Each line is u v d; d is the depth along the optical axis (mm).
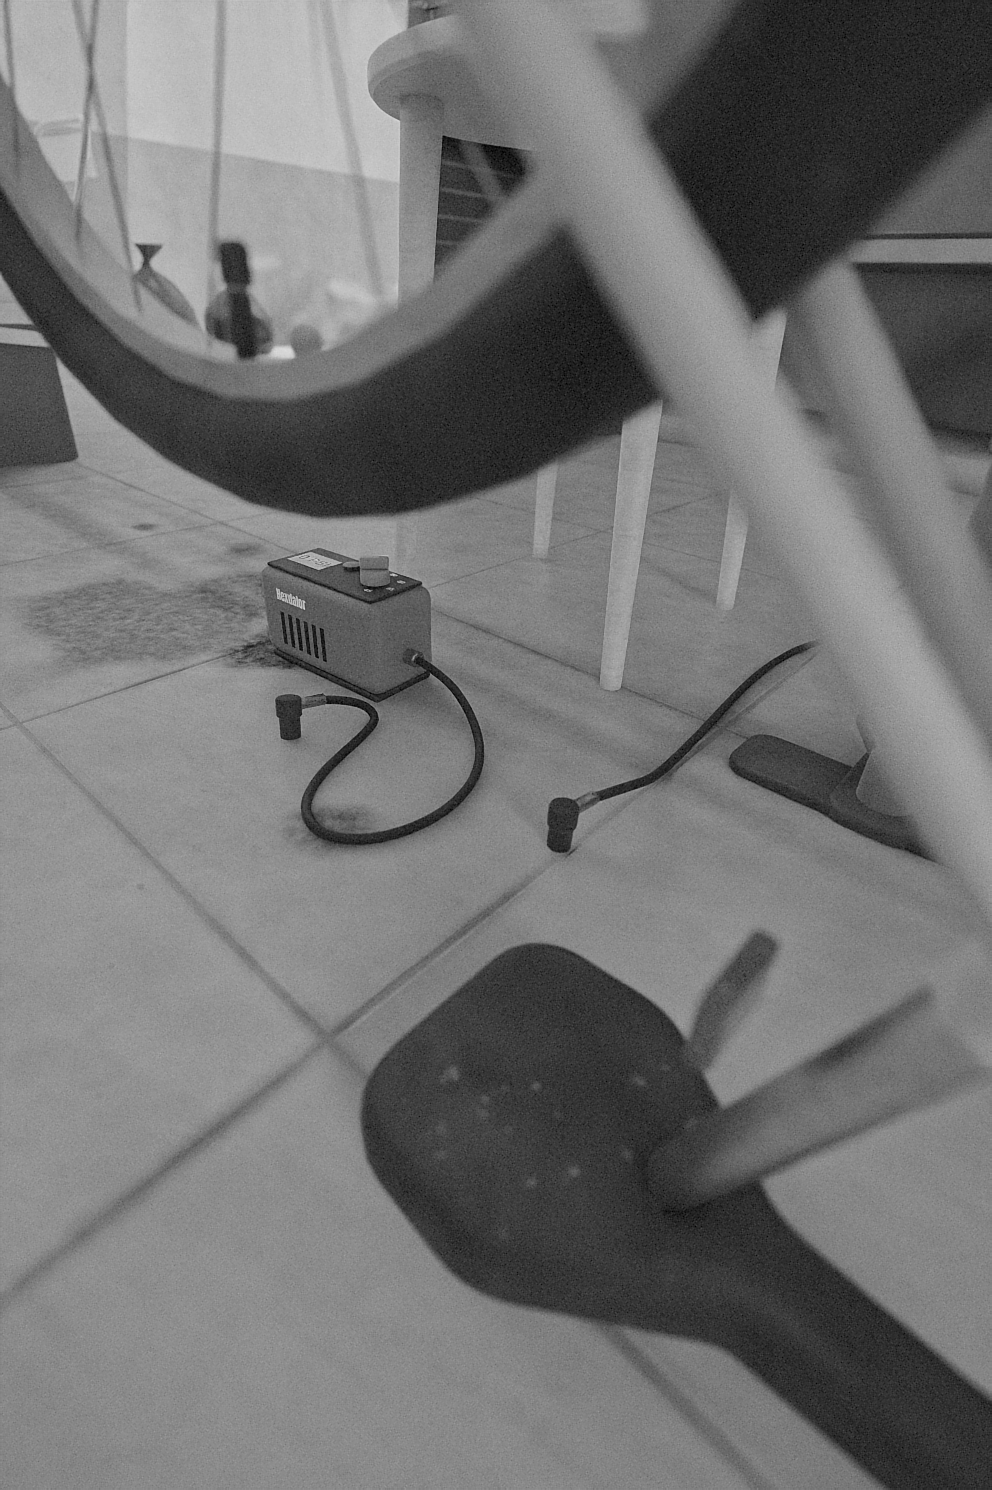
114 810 529
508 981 356
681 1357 268
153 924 437
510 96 116
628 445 607
